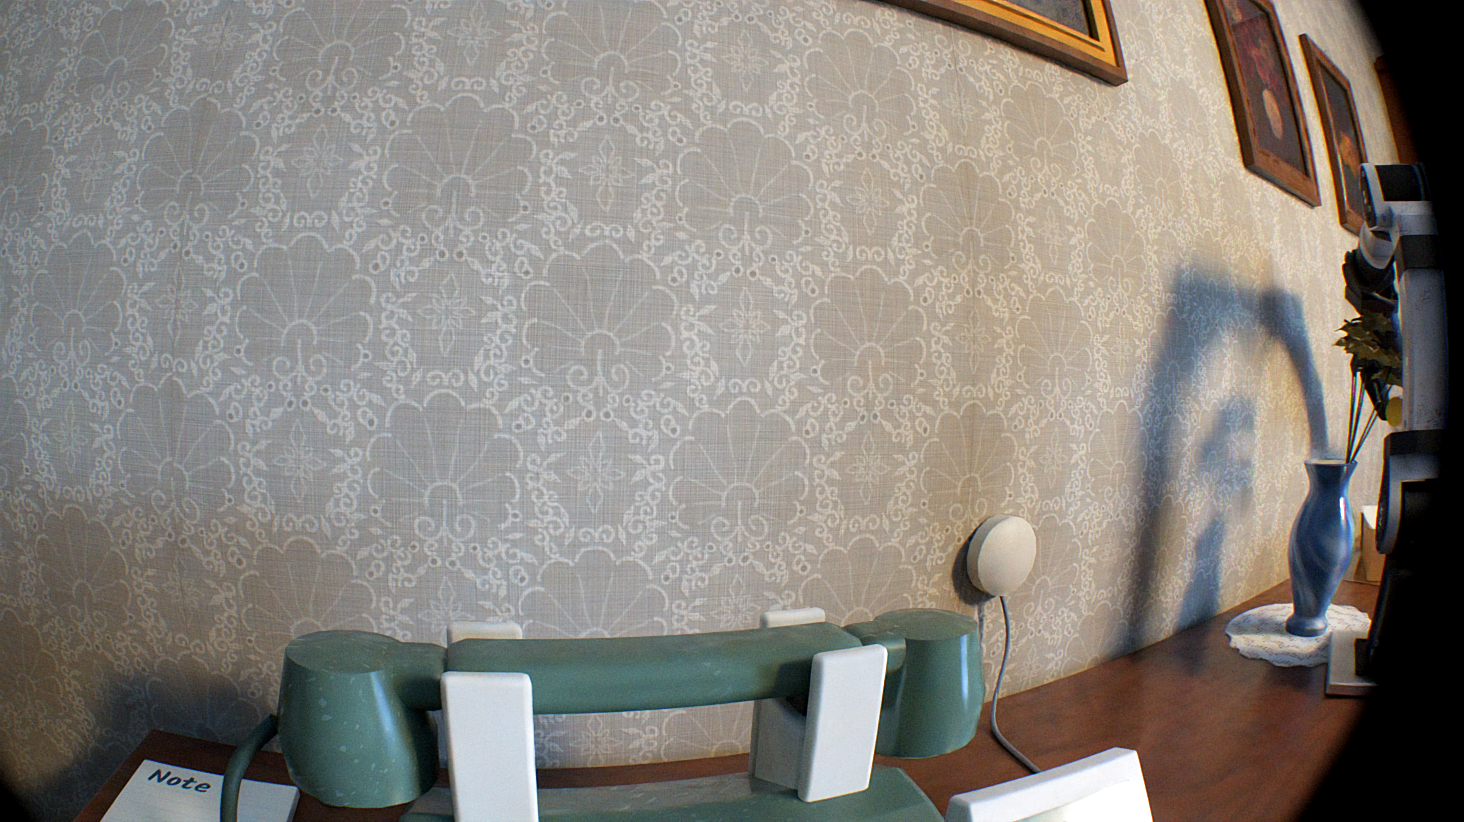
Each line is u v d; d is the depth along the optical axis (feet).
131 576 1.126
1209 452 1.843
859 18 1.554
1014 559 1.519
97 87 1.122
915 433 1.541
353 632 0.741
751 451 1.448
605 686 0.703
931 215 1.572
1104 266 1.718
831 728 0.720
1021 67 1.677
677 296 1.422
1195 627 1.753
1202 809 0.797
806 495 1.473
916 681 0.777
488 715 0.634
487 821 0.626
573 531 1.359
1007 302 1.619
